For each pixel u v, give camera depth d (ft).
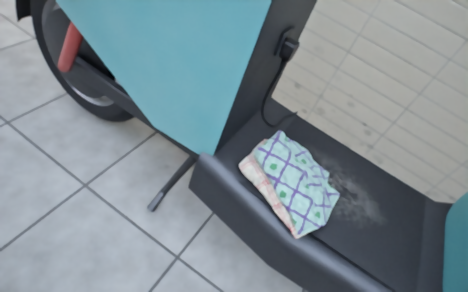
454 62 2.650
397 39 2.780
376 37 2.859
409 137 3.204
